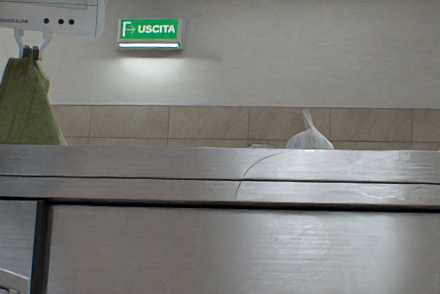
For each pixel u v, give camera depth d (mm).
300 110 5455
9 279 1002
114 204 1314
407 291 1242
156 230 1292
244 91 5520
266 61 5549
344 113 5427
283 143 5420
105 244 1294
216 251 1278
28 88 1537
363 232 1265
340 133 5402
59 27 1546
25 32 5735
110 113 5558
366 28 5538
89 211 1307
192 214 1293
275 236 1275
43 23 1539
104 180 1288
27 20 1534
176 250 1283
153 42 5563
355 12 5567
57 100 5616
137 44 5580
